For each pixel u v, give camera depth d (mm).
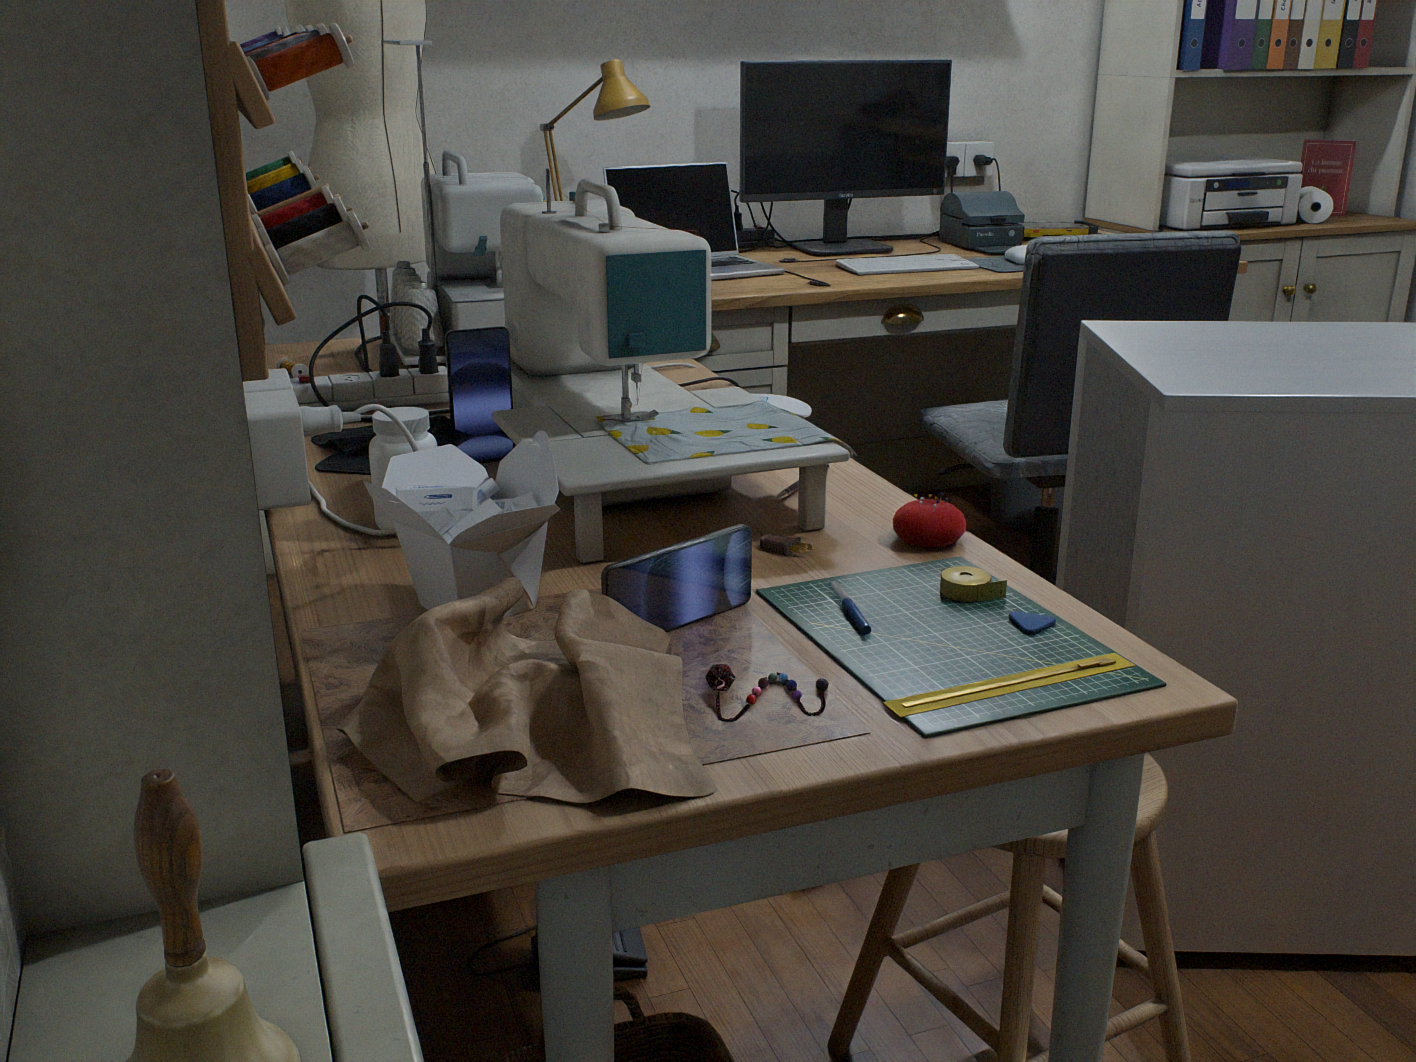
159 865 551
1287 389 1652
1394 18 3707
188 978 577
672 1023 1470
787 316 2862
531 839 864
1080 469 2042
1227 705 1042
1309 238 3605
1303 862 1849
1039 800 1073
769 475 1575
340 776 934
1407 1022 1811
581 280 1399
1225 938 1895
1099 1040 1172
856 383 3743
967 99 3583
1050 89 3659
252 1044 592
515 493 1219
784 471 1590
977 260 3175
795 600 1219
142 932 710
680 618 1163
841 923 2013
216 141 710
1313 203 3655
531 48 3150
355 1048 628
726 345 2843
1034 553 2972
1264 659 1746
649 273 1373
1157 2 3417
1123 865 1107
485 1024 1808
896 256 3149
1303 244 3605
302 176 1078
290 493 1165
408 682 960
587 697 959
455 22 3074
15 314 610
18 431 626
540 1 3124
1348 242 3657
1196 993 1866
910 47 3479
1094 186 3746
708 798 909
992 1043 1509
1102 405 1917
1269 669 1750
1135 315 2526
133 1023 644
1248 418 1636
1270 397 1626
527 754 902
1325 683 1755
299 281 3137
